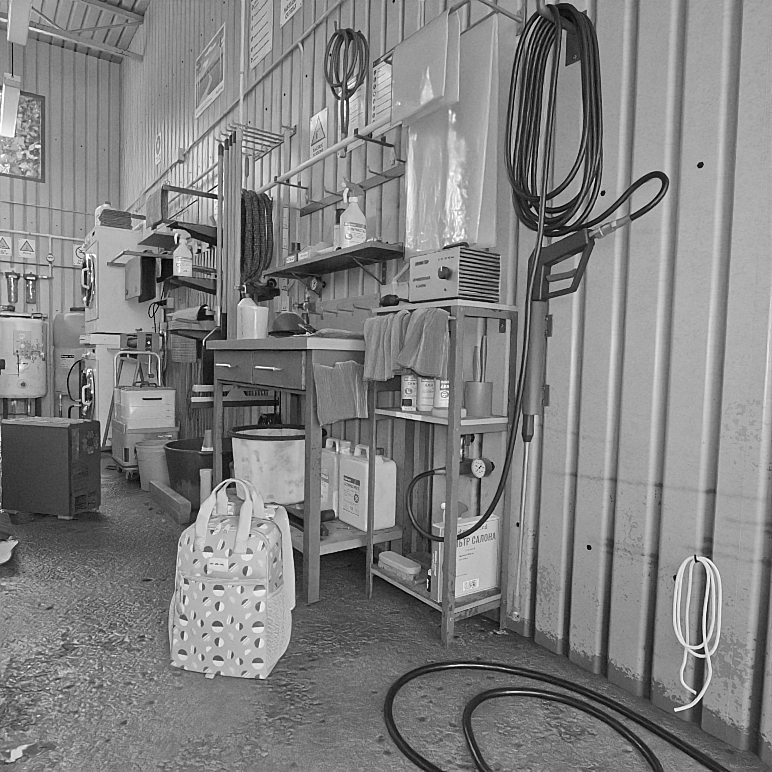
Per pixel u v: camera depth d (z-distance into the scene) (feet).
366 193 7.350
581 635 4.770
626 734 3.830
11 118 15.996
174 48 14.560
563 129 4.852
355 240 7.004
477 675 4.606
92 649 4.844
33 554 7.065
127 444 11.042
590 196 4.647
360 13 7.413
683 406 4.049
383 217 7.046
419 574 5.815
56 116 19.285
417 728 3.919
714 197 3.855
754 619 3.698
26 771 3.404
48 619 5.362
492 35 5.081
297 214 8.975
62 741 3.676
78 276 19.993
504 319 5.418
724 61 3.792
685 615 3.972
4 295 18.742
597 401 4.621
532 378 4.876
